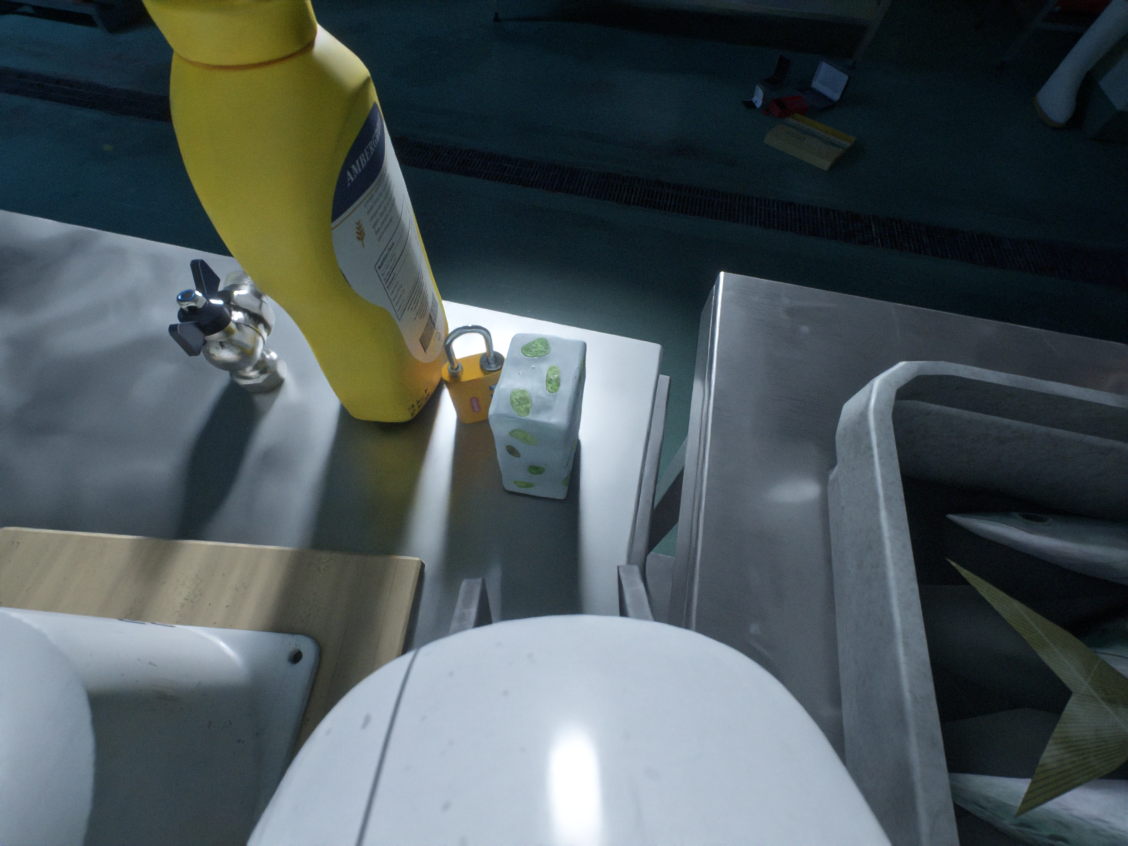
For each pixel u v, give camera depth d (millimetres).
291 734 165
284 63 126
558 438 165
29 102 1925
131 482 227
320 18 2409
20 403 248
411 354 220
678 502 518
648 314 1424
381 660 182
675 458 491
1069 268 1581
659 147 1892
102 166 1724
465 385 216
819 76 2101
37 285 291
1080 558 196
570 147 1875
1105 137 1976
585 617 60
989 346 285
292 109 128
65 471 229
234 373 247
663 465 1165
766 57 2322
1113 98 1922
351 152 147
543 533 220
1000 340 288
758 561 215
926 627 189
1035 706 176
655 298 1460
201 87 125
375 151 162
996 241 1654
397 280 194
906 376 179
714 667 54
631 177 1788
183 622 187
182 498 224
